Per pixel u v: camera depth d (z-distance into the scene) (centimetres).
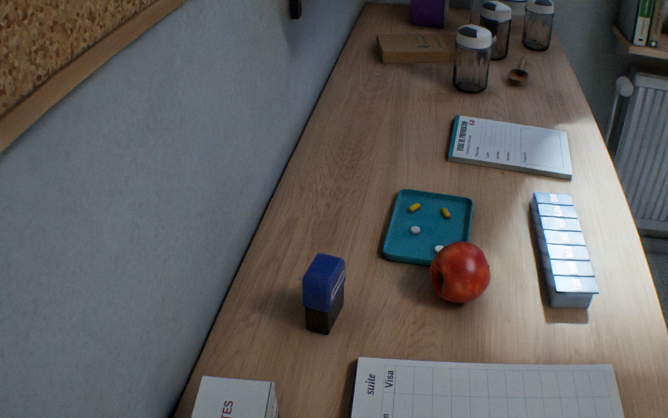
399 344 62.1
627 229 76.9
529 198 83.8
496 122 101.0
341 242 76.7
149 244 48.4
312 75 106.2
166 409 53.8
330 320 62.8
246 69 69.0
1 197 28.7
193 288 59.3
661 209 179.8
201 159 58.3
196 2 51.9
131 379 46.2
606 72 165.6
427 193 83.5
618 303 65.1
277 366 60.0
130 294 45.5
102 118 38.8
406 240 76.2
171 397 55.0
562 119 104.5
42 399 33.2
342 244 76.3
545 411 51.7
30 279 31.9
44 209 33.0
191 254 58.1
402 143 97.3
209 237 62.8
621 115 167.7
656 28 136.4
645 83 155.2
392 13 156.5
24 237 31.1
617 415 50.2
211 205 62.5
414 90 114.4
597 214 80.1
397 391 55.1
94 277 39.7
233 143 67.5
